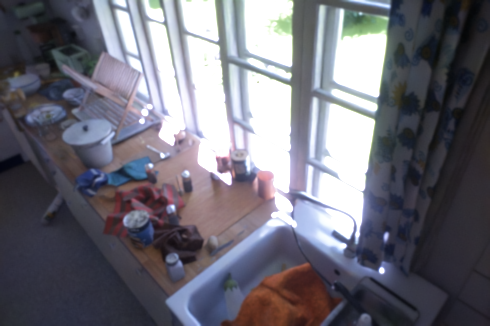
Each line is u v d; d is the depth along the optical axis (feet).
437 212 3.249
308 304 4.068
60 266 7.459
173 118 7.193
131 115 6.807
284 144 4.541
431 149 2.917
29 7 8.402
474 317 3.647
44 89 7.862
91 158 5.388
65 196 7.412
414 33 2.432
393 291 3.656
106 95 5.707
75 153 5.860
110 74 6.569
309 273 4.057
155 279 3.954
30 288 7.075
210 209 4.745
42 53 8.283
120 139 6.108
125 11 6.583
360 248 3.784
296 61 3.682
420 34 2.546
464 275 3.529
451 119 2.604
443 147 2.749
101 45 7.639
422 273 3.932
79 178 5.181
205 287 3.843
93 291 6.959
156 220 4.524
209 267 3.987
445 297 3.579
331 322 3.422
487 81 2.442
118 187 5.179
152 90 6.998
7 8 8.609
